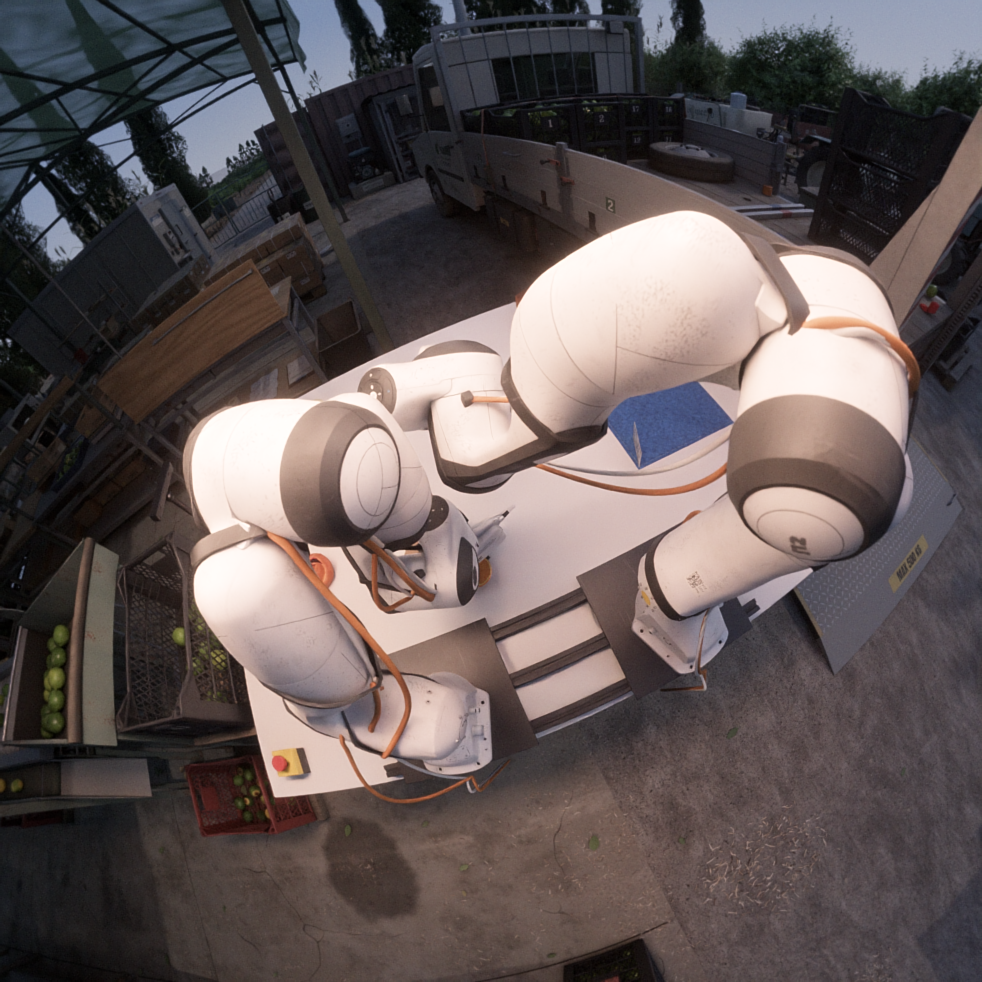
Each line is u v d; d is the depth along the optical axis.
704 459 0.914
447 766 0.598
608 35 1.662
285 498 0.216
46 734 0.582
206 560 0.229
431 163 3.326
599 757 1.263
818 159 2.752
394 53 6.524
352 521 0.235
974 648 0.885
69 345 3.656
